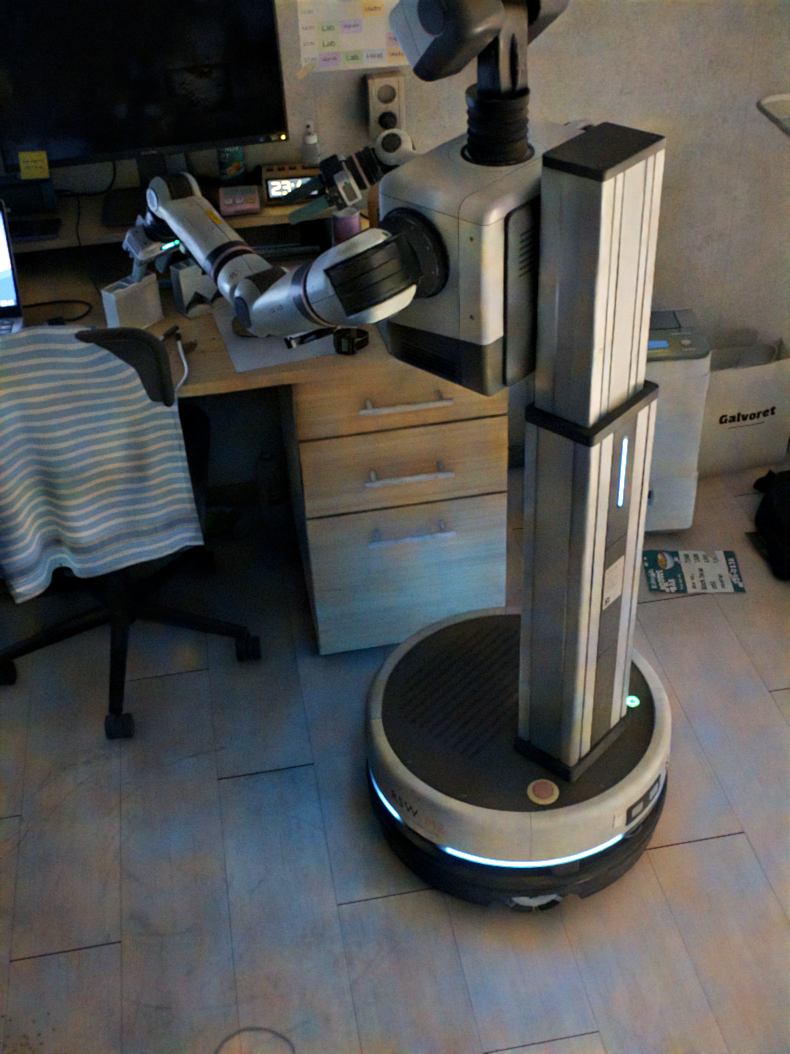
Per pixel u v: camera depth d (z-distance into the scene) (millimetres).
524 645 1934
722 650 2620
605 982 2026
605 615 1873
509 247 1521
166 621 2624
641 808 2045
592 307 1535
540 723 2005
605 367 1607
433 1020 1985
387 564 2491
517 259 1544
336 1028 1981
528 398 3069
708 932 2090
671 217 2843
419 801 2016
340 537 2430
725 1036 1944
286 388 2400
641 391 1702
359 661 2639
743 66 2661
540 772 2040
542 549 1795
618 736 2094
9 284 2303
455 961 2067
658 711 2135
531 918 2126
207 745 2468
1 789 2400
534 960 2062
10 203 2448
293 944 2105
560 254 1531
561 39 2558
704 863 2200
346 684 2586
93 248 2588
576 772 2013
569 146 1489
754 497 3033
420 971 2055
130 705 2564
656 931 2096
